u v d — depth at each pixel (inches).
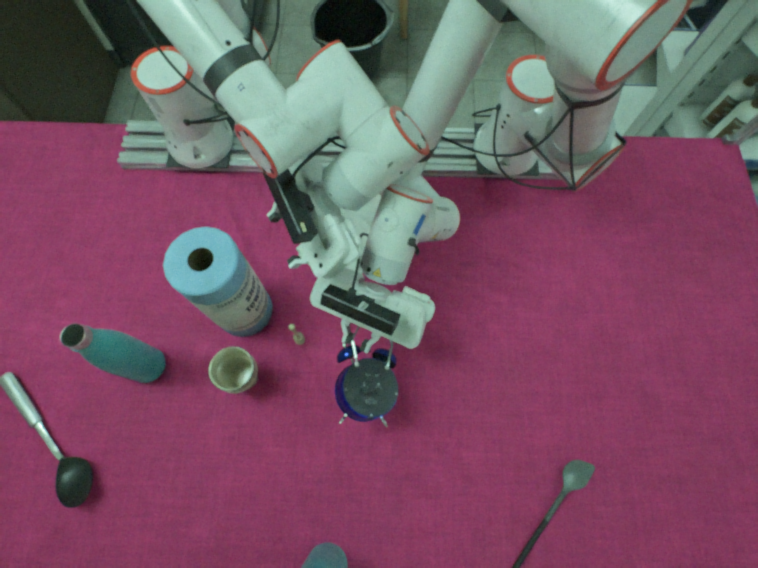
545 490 33.38
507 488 33.41
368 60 76.29
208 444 34.34
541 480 33.62
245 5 73.44
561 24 18.72
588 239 40.47
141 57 34.72
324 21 77.98
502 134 37.75
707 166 43.21
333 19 79.16
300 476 33.61
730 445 34.54
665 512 32.93
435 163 41.79
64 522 32.47
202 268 30.37
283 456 34.08
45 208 41.22
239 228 40.64
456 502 33.07
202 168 42.24
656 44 19.81
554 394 35.78
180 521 32.54
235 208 41.33
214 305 29.38
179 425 34.80
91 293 38.44
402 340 29.83
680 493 33.37
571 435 34.72
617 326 37.72
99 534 32.22
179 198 41.66
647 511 32.94
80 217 40.92
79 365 36.34
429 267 39.45
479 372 36.34
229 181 42.32
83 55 73.78
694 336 37.47
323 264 27.02
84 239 40.17
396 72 84.09
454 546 32.10
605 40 17.64
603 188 42.30
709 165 43.25
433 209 29.19
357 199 25.77
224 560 31.71
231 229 40.60
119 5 72.29
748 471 33.92
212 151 40.20
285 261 39.56
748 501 33.21
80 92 73.39
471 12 22.32
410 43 86.57
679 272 39.43
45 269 39.16
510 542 32.20
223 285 27.60
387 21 74.29
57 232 40.39
